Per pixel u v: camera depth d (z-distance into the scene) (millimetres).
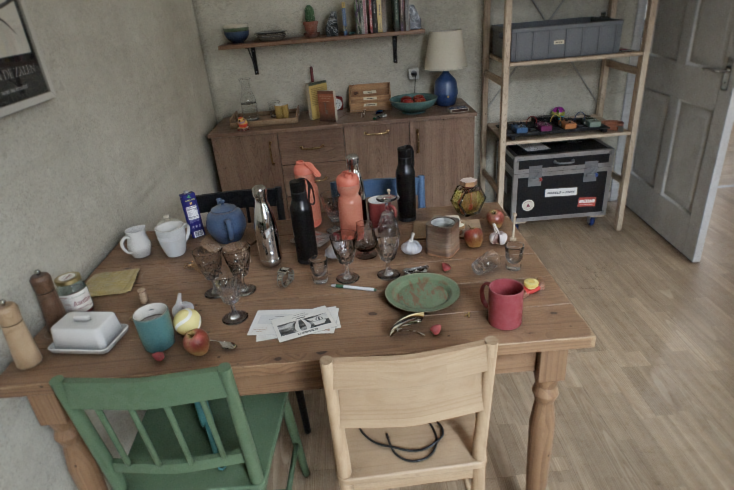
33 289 1311
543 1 3168
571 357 2261
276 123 3075
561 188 3210
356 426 1137
